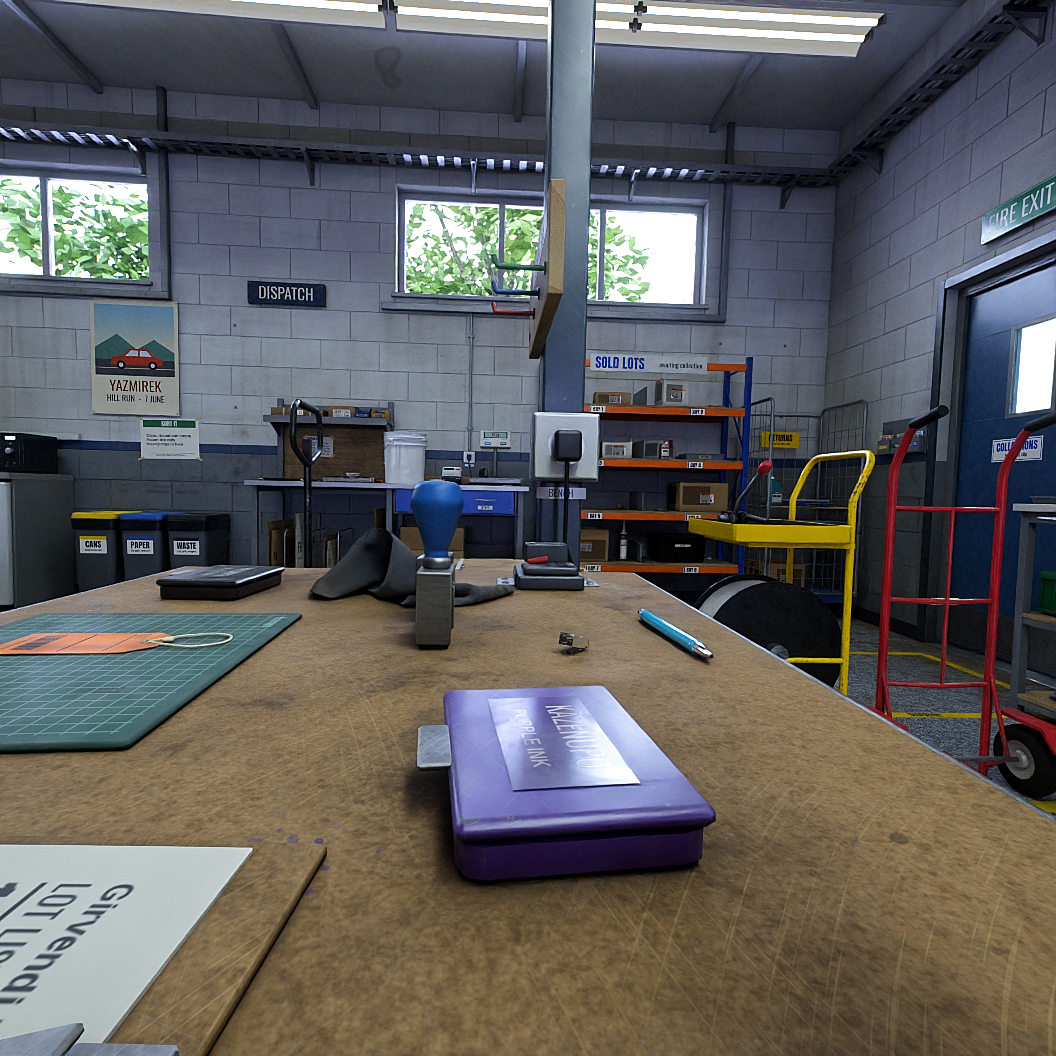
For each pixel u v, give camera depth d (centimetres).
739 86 417.3
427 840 19.1
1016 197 310.4
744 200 474.6
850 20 302.2
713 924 15.8
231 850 17.6
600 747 21.5
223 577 58.8
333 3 298.1
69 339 452.8
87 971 13.3
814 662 174.9
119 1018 12.2
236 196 453.4
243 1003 13.1
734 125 466.1
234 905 15.5
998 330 335.2
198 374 459.2
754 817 21.0
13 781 22.6
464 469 474.5
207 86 440.5
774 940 15.3
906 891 17.3
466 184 462.1
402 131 457.3
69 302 451.3
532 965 14.3
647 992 13.6
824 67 407.1
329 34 386.8
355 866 17.8
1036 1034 12.9
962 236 349.5
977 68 343.3
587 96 82.4
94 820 20.0
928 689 280.8
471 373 468.1
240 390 461.6
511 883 17.2
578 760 20.5
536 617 53.0
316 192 456.4
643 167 450.7
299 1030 12.5
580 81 82.3
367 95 444.3
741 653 42.5
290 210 456.3
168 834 19.3
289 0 297.0
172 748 25.5
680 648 43.5
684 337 478.1
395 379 467.5
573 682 35.2
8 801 21.2
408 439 416.2
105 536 422.5
